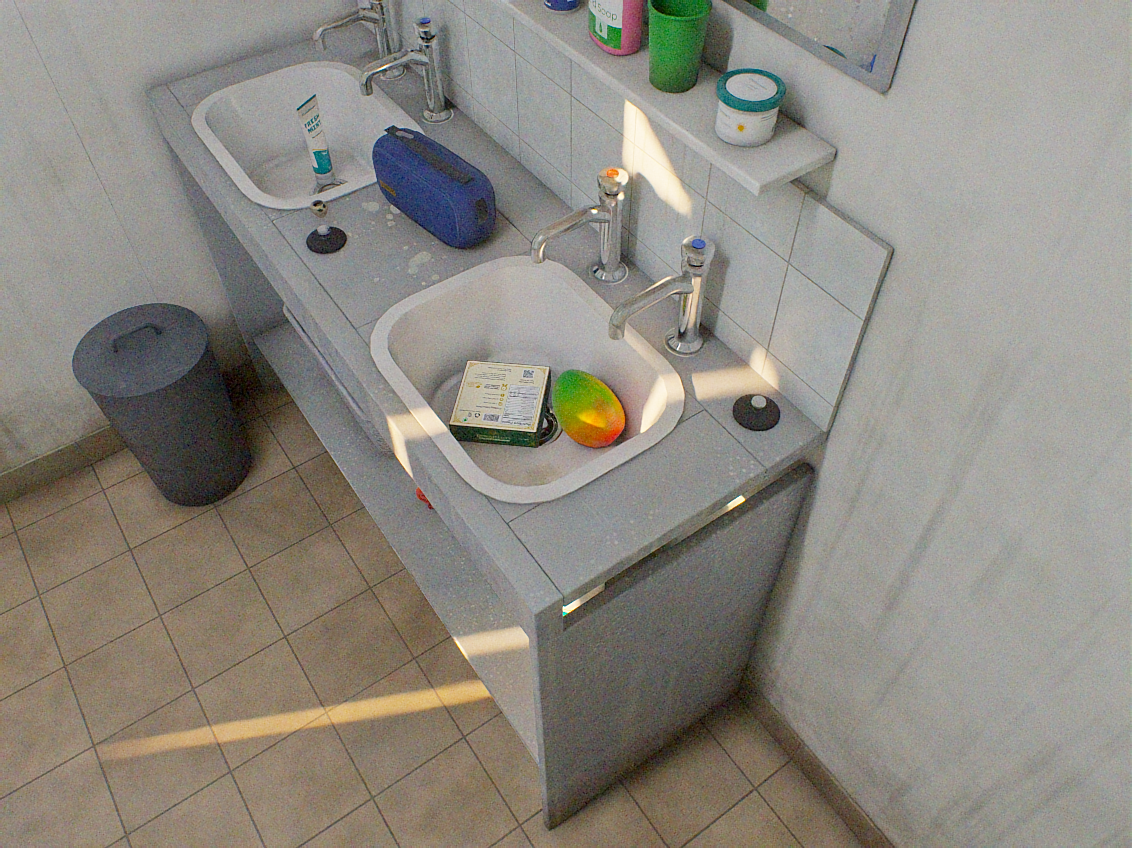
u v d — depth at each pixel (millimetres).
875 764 1482
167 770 1733
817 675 1511
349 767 1735
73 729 1784
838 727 1532
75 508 2117
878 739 1437
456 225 1338
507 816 1677
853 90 893
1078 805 1100
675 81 995
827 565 1329
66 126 1675
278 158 1783
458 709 1807
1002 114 771
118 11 1603
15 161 1662
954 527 1060
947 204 861
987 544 1026
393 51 1692
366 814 1680
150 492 2145
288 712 1804
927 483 1064
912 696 1298
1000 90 763
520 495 1100
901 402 1039
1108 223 737
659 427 1166
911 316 965
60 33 1572
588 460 1313
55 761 1745
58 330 1929
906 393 1025
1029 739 1121
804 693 1581
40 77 1598
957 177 838
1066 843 1154
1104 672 965
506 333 1428
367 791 1707
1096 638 953
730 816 1676
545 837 1654
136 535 2069
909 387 1017
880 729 1417
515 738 1770
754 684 1743
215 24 1713
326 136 1805
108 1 1583
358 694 1828
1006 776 1196
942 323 933
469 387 1353
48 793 1707
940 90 811
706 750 1753
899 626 1246
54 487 2156
